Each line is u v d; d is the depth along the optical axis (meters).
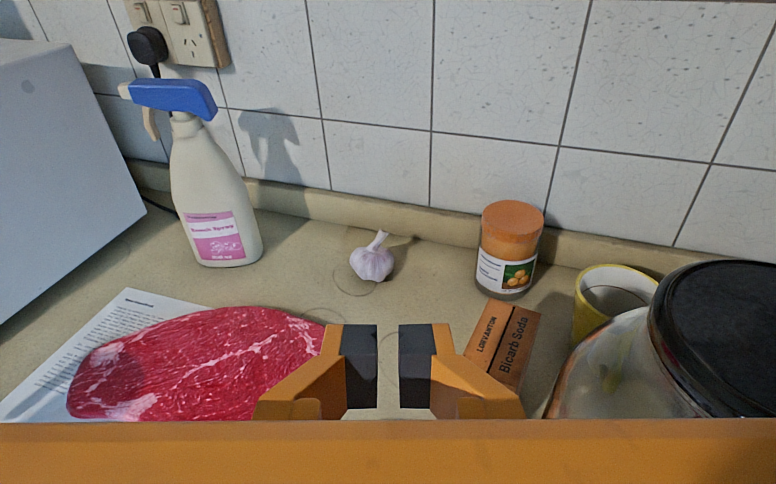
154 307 0.572
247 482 0.070
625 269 0.457
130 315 0.563
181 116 0.503
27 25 0.684
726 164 0.466
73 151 0.585
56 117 0.557
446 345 0.117
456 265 0.609
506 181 0.565
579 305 0.434
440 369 0.111
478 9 0.458
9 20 0.691
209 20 0.549
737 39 0.401
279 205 0.713
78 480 0.070
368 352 0.115
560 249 0.582
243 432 0.079
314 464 0.073
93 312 0.571
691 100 0.442
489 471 0.071
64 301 0.589
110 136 0.630
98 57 0.674
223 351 0.491
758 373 0.170
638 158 0.493
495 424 0.081
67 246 0.601
